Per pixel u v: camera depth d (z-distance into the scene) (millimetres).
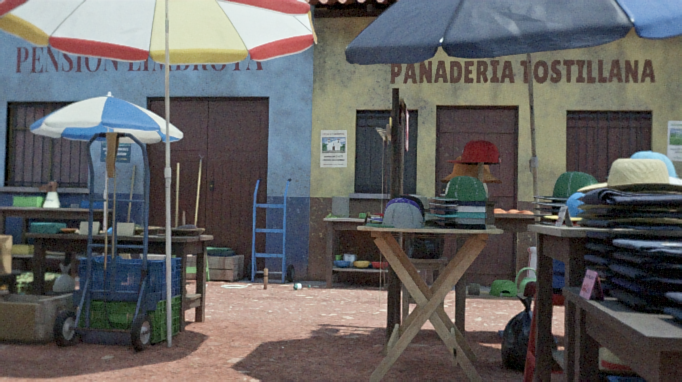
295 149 7706
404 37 2944
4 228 7603
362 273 7554
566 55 7330
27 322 3769
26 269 8028
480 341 4195
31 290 4685
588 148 7332
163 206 7974
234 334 4252
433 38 2747
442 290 3071
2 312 3791
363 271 7553
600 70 7270
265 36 4388
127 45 4486
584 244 2044
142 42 4529
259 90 7789
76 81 8102
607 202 1768
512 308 5756
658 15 2606
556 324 4941
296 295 6275
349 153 7617
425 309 3079
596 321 1746
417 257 4275
